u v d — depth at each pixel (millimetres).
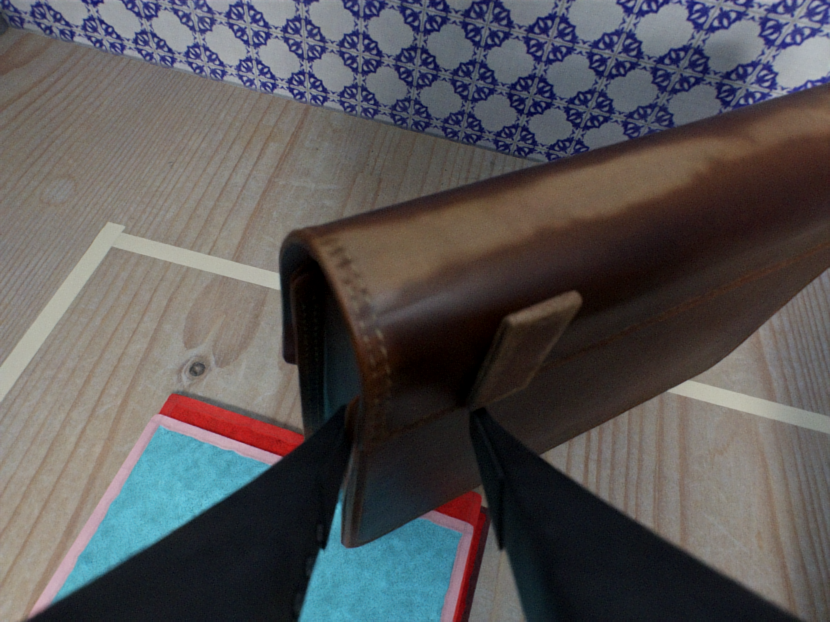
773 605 71
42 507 307
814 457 373
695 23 372
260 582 77
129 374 353
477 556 315
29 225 404
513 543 104
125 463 319
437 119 485
